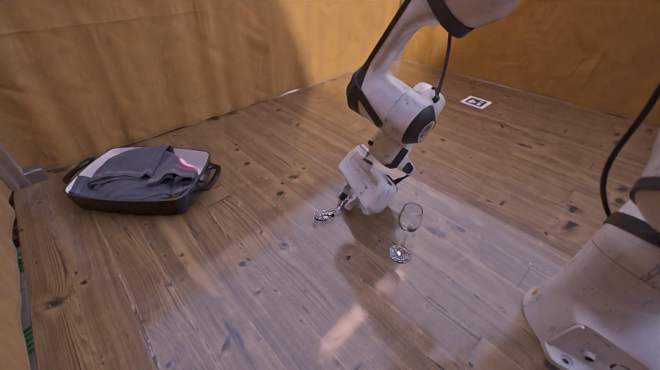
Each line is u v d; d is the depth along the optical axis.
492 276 0.574
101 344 0.474
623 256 0.364
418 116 0.513
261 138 0.989
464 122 1.083
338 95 1.279
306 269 0.586
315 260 0.603
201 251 0.620
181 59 0.936
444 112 1.149
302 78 1.315
